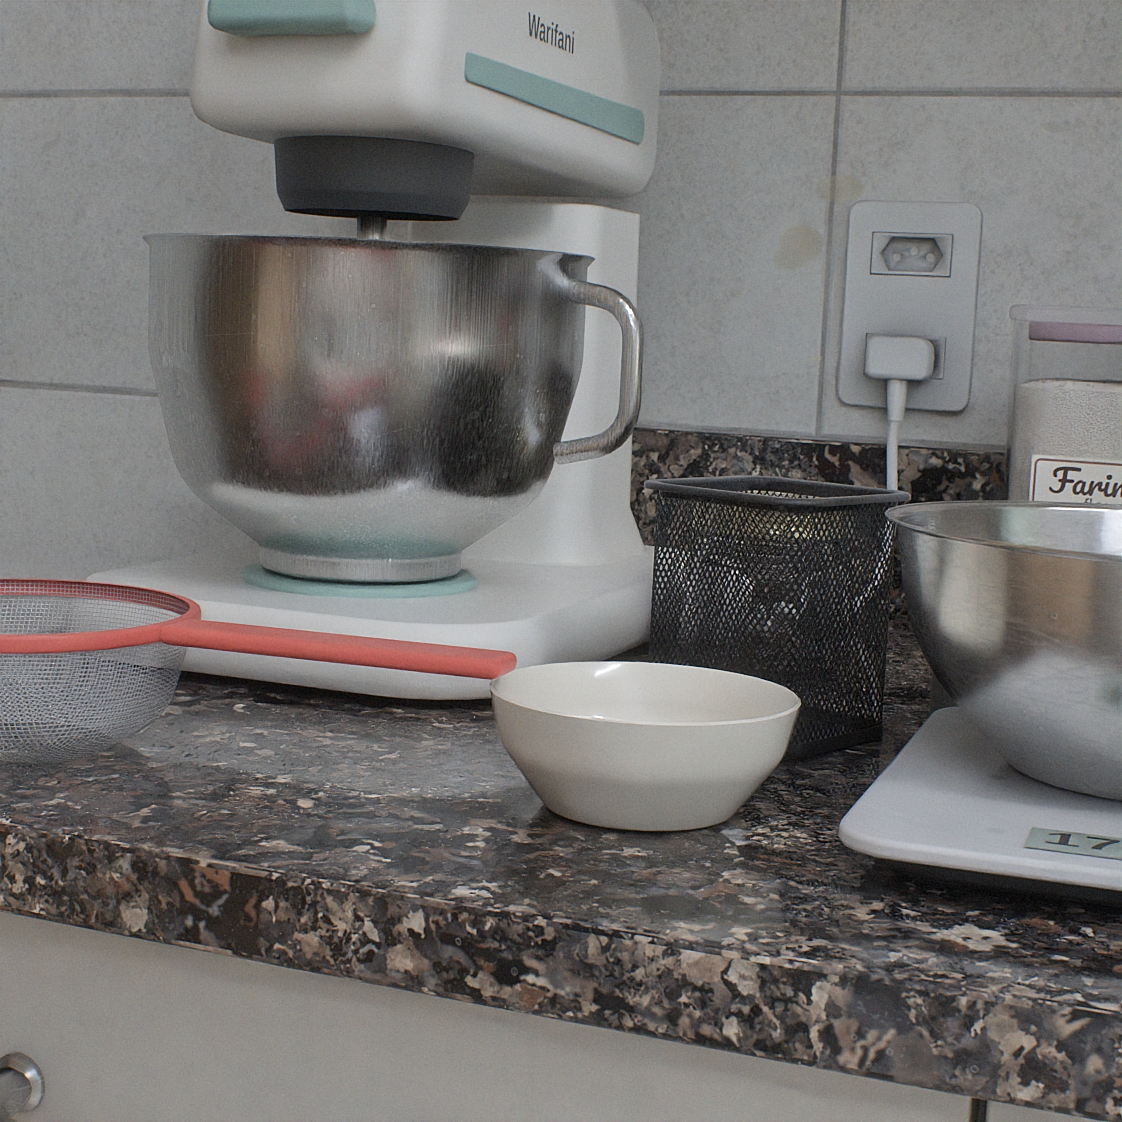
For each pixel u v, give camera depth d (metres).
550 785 0.600
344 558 0.833
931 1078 0.476
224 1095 0.605
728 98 1.103
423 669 0.617
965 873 0.542
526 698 0.653
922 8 1.057
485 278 0.783
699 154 1.113
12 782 0.625
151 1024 0.613
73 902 0.570
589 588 0.893
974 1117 0.524
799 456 1.101
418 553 0.839
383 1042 0.581
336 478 0.788
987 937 0.510
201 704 0.763
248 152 1.225
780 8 1.087
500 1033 0.566
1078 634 0.555
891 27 1.064
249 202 1.228
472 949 0.521
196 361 0.794
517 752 0.604
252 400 0.784
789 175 1.095
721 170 1.109
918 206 1.061
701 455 1.123
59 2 1.267
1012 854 0.528
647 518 1.139
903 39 1.063
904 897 0.543
